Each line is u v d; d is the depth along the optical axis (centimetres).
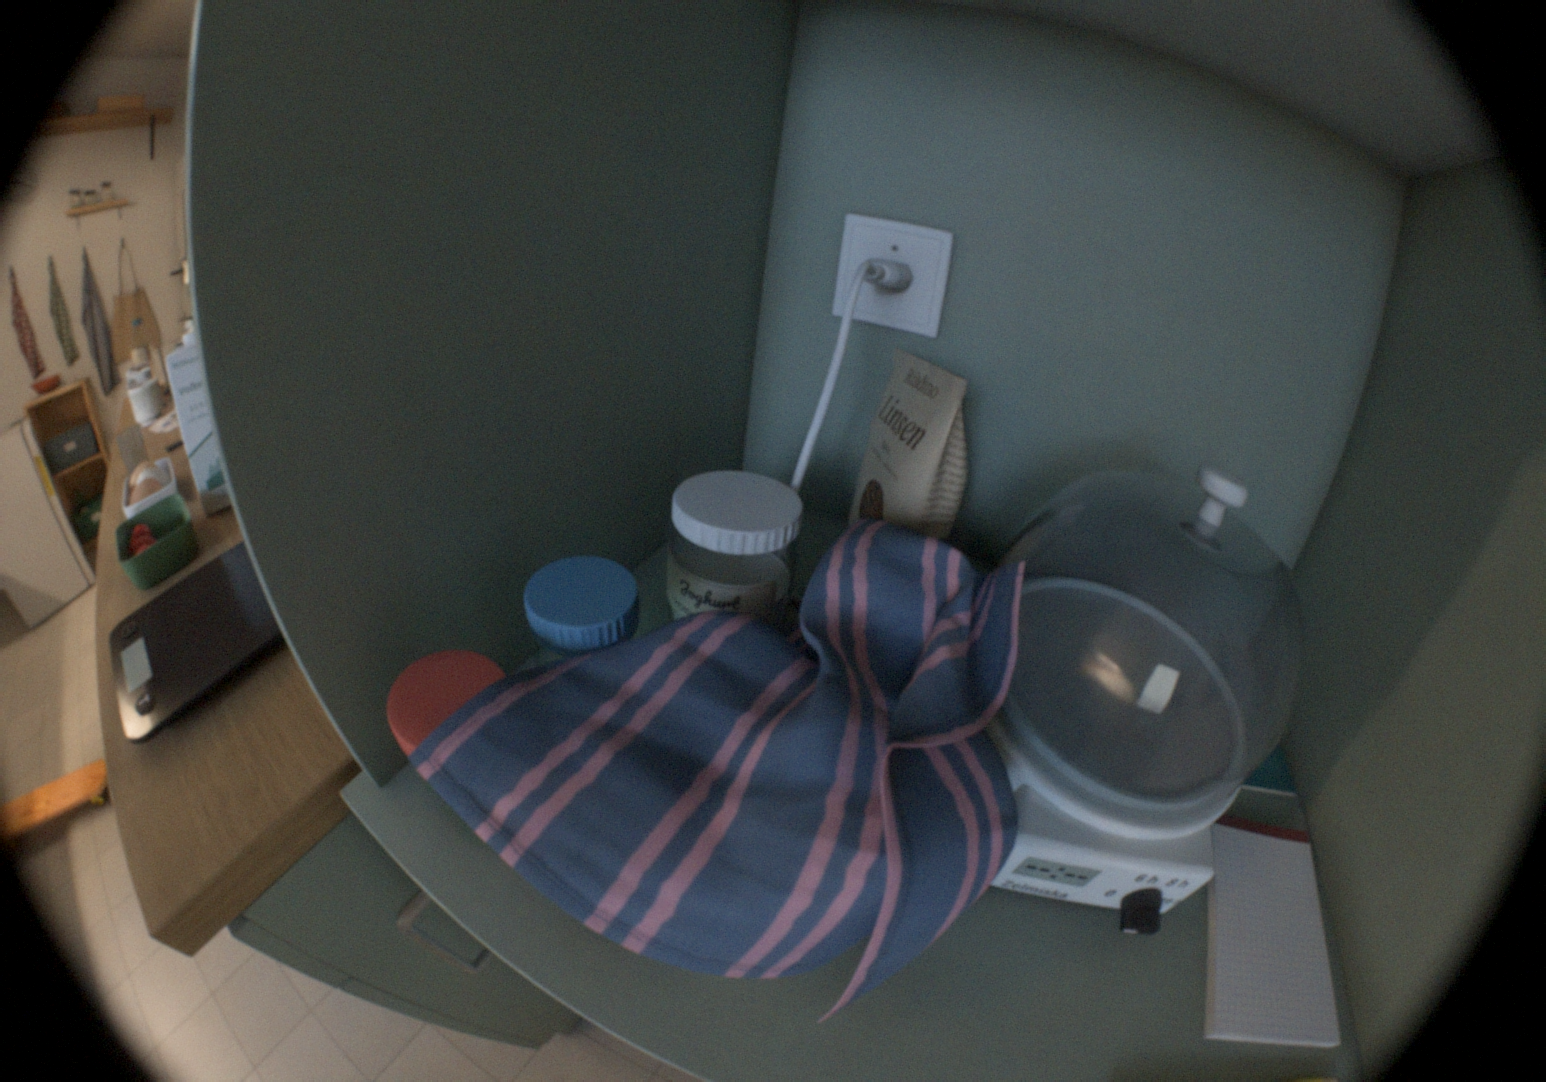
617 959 15.1
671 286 31.5
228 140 6.0
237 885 11.2
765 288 43.1
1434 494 13.1
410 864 16.0
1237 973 10.7
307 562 14.2
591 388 28.0
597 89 18.6
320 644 15.2
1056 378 36.1
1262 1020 8.0
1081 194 28.8
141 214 96.9
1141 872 14.6
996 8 23.3
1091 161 27.2
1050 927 16.6
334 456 14.5
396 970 21.7
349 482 15.5
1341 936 9.5
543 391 24.6
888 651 22.1
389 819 17.5
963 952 16.1
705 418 41.6
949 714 17.0
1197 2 12.0
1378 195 14.1
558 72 16.1
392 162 11.9
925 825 13.6
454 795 13.4
